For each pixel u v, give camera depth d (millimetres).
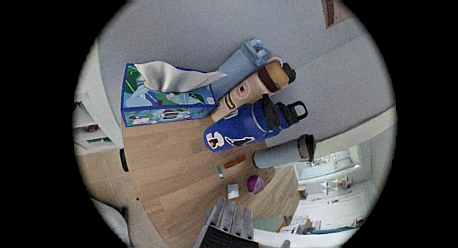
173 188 216
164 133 254
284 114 268
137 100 155
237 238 90
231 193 314
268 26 209
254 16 173
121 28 74
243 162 412
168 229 153
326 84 408
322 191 2334
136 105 152
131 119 168
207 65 302
